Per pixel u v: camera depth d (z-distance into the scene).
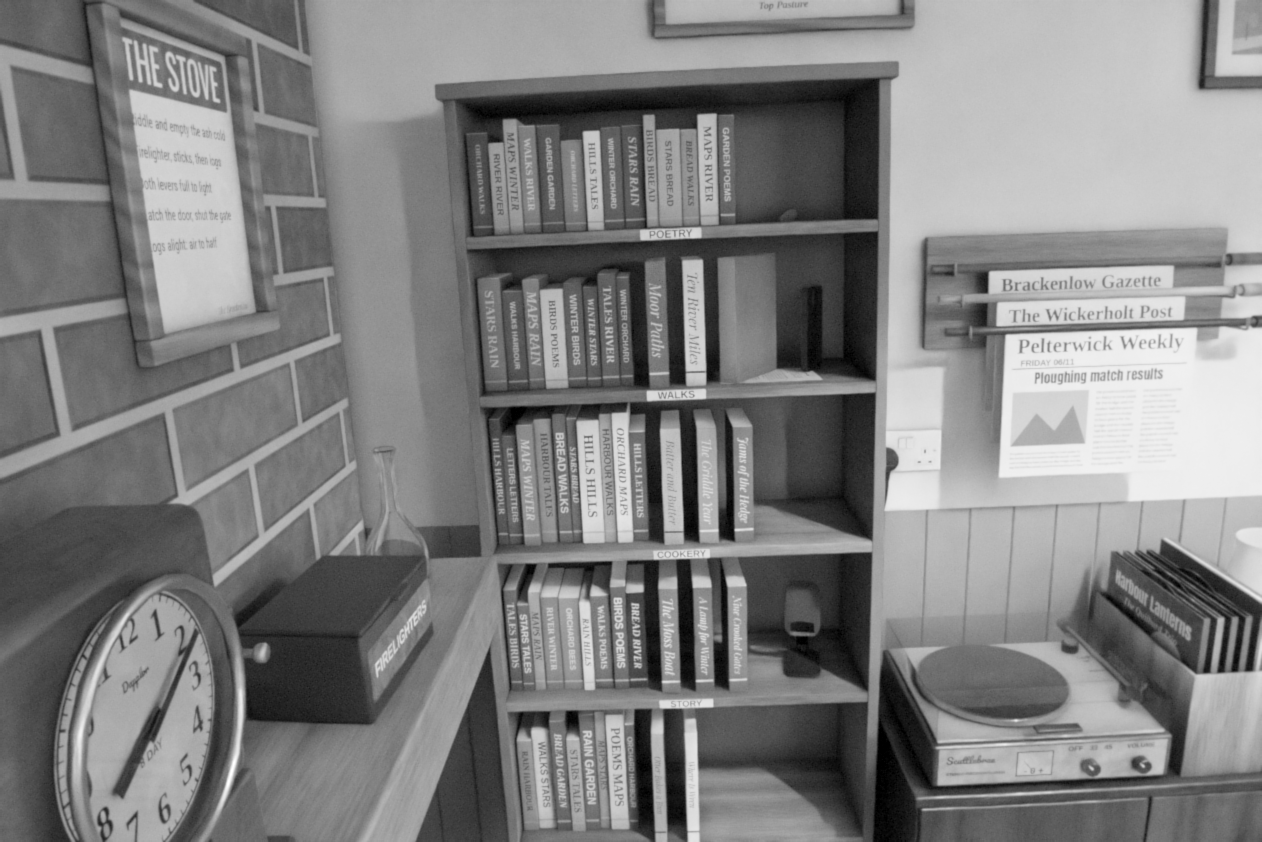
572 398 1.469
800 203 1.635
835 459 1.746
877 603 1.537
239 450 0.723
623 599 1.589
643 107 1.577
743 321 1.474
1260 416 1.712
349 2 1.587
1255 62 1.556
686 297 1.445
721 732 1.893
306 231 0.882
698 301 1.446
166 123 0.621
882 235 1.394
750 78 1.336
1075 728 1.415
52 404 0.494
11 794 0.292
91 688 0.316
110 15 0.534
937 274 1.652
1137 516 1.767
